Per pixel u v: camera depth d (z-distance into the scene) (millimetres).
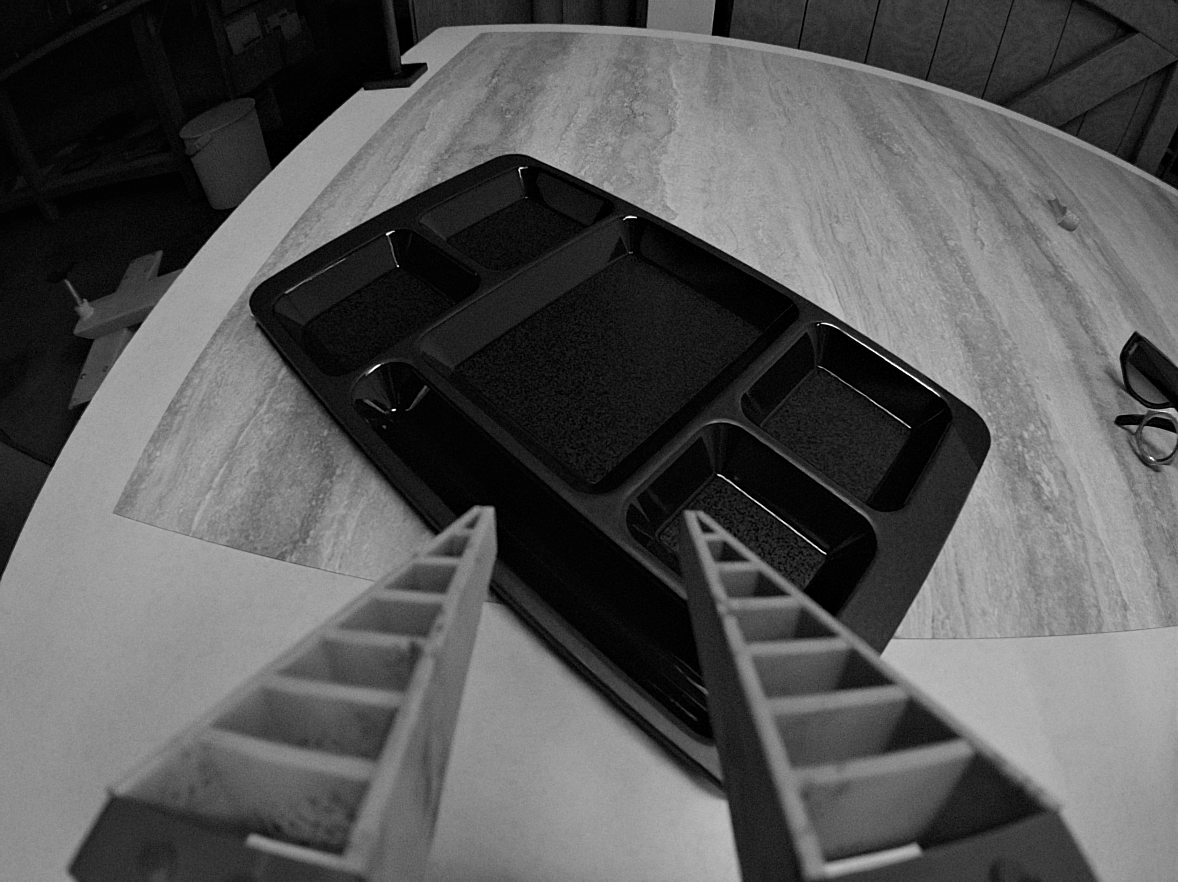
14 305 1517
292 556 237
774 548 245
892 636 202
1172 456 262
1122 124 691
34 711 171
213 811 52
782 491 252
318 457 269
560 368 302
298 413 285
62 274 1028
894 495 249
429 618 88
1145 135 675
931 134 548
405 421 280
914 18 681
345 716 64
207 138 1504
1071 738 187
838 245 386
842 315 341
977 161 520
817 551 244
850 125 530
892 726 67
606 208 367
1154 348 285
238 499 253
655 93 542
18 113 1836
